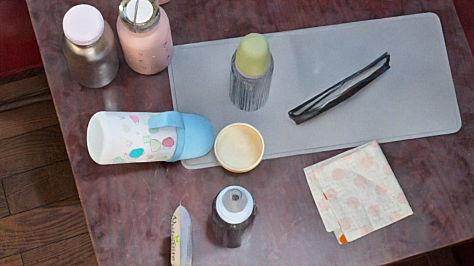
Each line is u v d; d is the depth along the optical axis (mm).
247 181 1648
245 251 1620
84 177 1643
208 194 1641
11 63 1976
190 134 1593
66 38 1558
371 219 1635
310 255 1622
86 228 2270
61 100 1673
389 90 1691
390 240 1631
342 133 1671
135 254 1614
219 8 1720
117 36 1703
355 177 1650
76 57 1560
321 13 1723
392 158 1665
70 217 2275
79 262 2251
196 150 1605
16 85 2346
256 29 1713
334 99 1637
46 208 2278
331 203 1639
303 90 1687
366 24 1719
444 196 1651
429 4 1733
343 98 1637
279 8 1723
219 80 1687
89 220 1626
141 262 1612
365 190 1646
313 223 1635
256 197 1642
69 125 1663
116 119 1546
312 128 1672
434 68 1703
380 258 1624
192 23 1712
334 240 1629
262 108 1678
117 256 1613
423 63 1705
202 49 1700
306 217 1637
